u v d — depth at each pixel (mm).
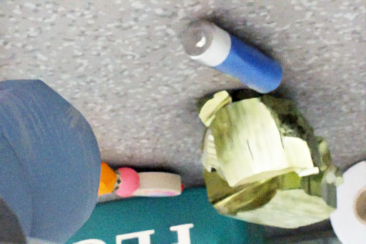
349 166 530
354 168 520
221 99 415
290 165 403
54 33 352
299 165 401
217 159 416
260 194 415
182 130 456
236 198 425
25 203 86
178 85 406
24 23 343
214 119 419
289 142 404
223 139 415
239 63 360
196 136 465
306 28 367
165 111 432
